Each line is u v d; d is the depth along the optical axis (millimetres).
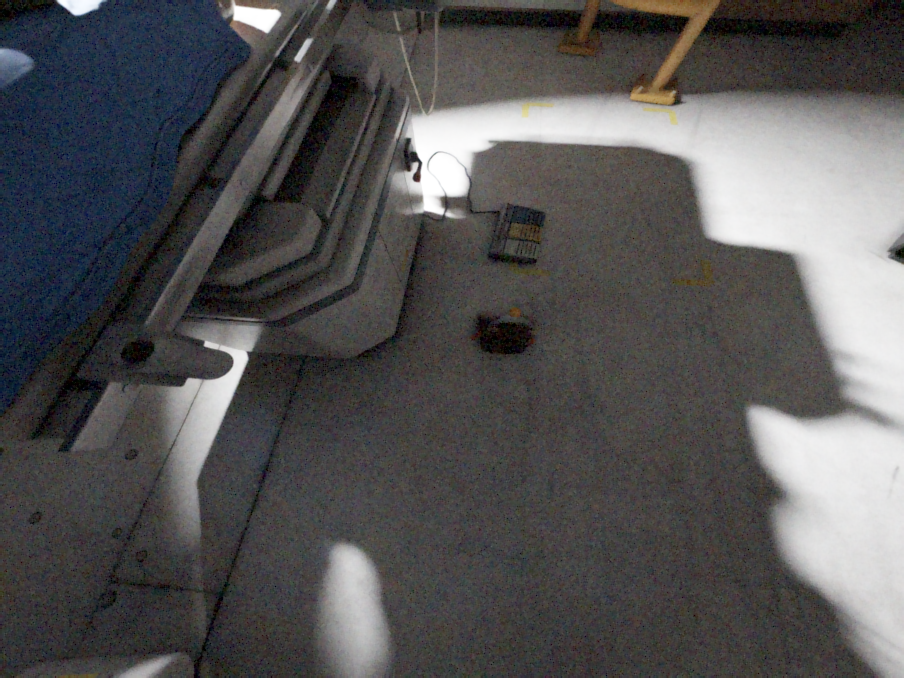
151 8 253
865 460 891
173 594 775
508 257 1140
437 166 1378
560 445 911
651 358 1016
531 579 784
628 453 901
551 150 1417
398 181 761
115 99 233
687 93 1582
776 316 1076
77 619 756
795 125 1479
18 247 191
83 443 202
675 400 962
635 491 862
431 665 720
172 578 787
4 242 185
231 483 874
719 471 881
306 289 520
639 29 1805
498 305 1097
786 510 842
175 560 803
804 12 1664
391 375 997
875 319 1069
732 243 1202
